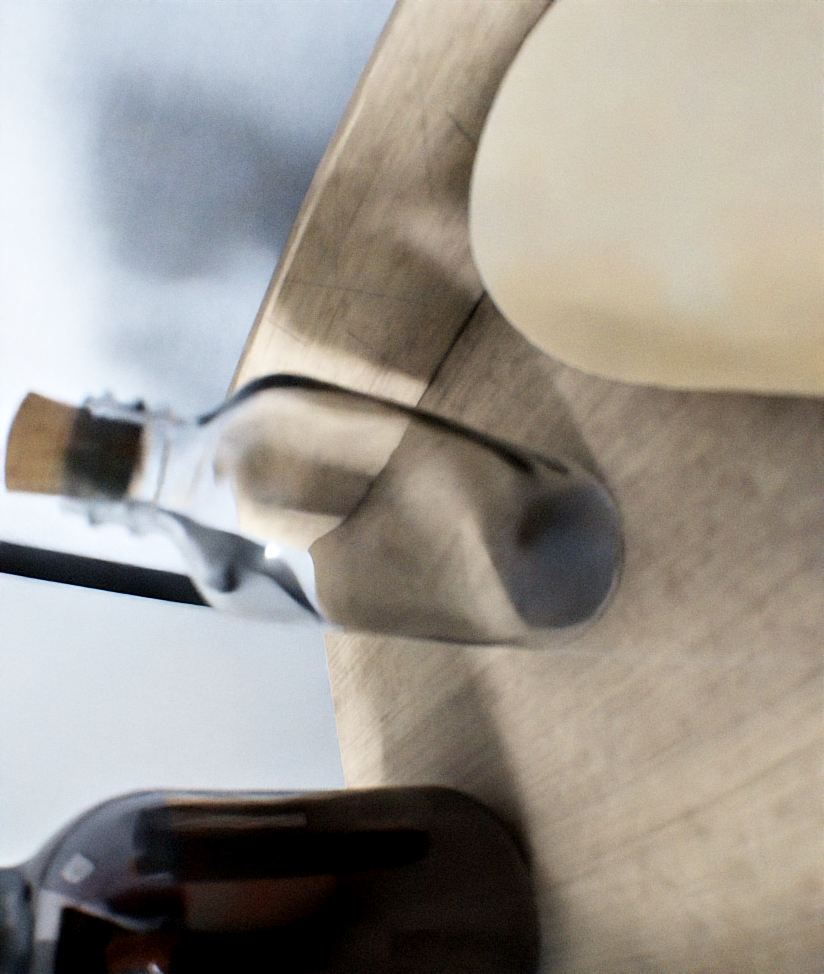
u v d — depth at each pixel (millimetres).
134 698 209
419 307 159
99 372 184
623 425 105
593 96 58
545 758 103
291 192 156
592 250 60
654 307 53
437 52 110
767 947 58
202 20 117
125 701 206
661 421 96
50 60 115
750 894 62
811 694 63
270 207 158
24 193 136
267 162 148
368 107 117
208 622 253
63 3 106
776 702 67
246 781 207
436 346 170
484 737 121
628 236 55
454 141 126
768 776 65
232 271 170
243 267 170
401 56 109
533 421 130
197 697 223
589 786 92
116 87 124
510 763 111
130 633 228
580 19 60
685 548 87
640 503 97
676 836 75
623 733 89
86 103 124
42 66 115
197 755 205
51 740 180
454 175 133
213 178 148
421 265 150
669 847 75
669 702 83
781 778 64
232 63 127
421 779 138
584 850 89
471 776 121
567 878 90
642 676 89
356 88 120
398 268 149
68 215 144
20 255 148
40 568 246
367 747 167
